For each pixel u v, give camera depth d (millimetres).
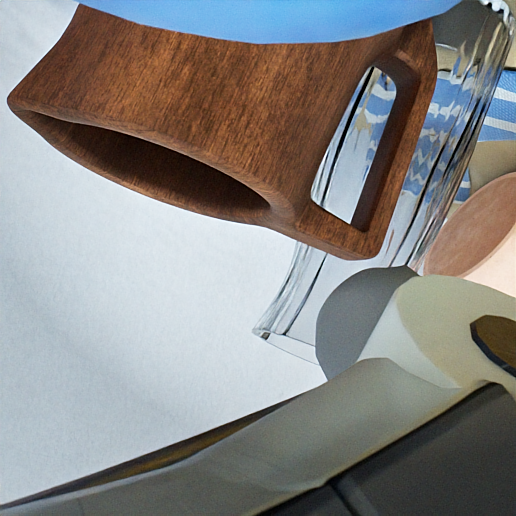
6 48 476
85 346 516
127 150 373
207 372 598
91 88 297
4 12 474
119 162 370
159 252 565
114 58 301
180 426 577
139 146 377
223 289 611
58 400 499
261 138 304
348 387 60
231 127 297
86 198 519
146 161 377
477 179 710
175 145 290
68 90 301
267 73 308
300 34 59
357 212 378
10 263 476
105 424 526
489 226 616
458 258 614
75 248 512
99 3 58
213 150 292
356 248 357
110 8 59
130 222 546
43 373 491
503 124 596
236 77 302
